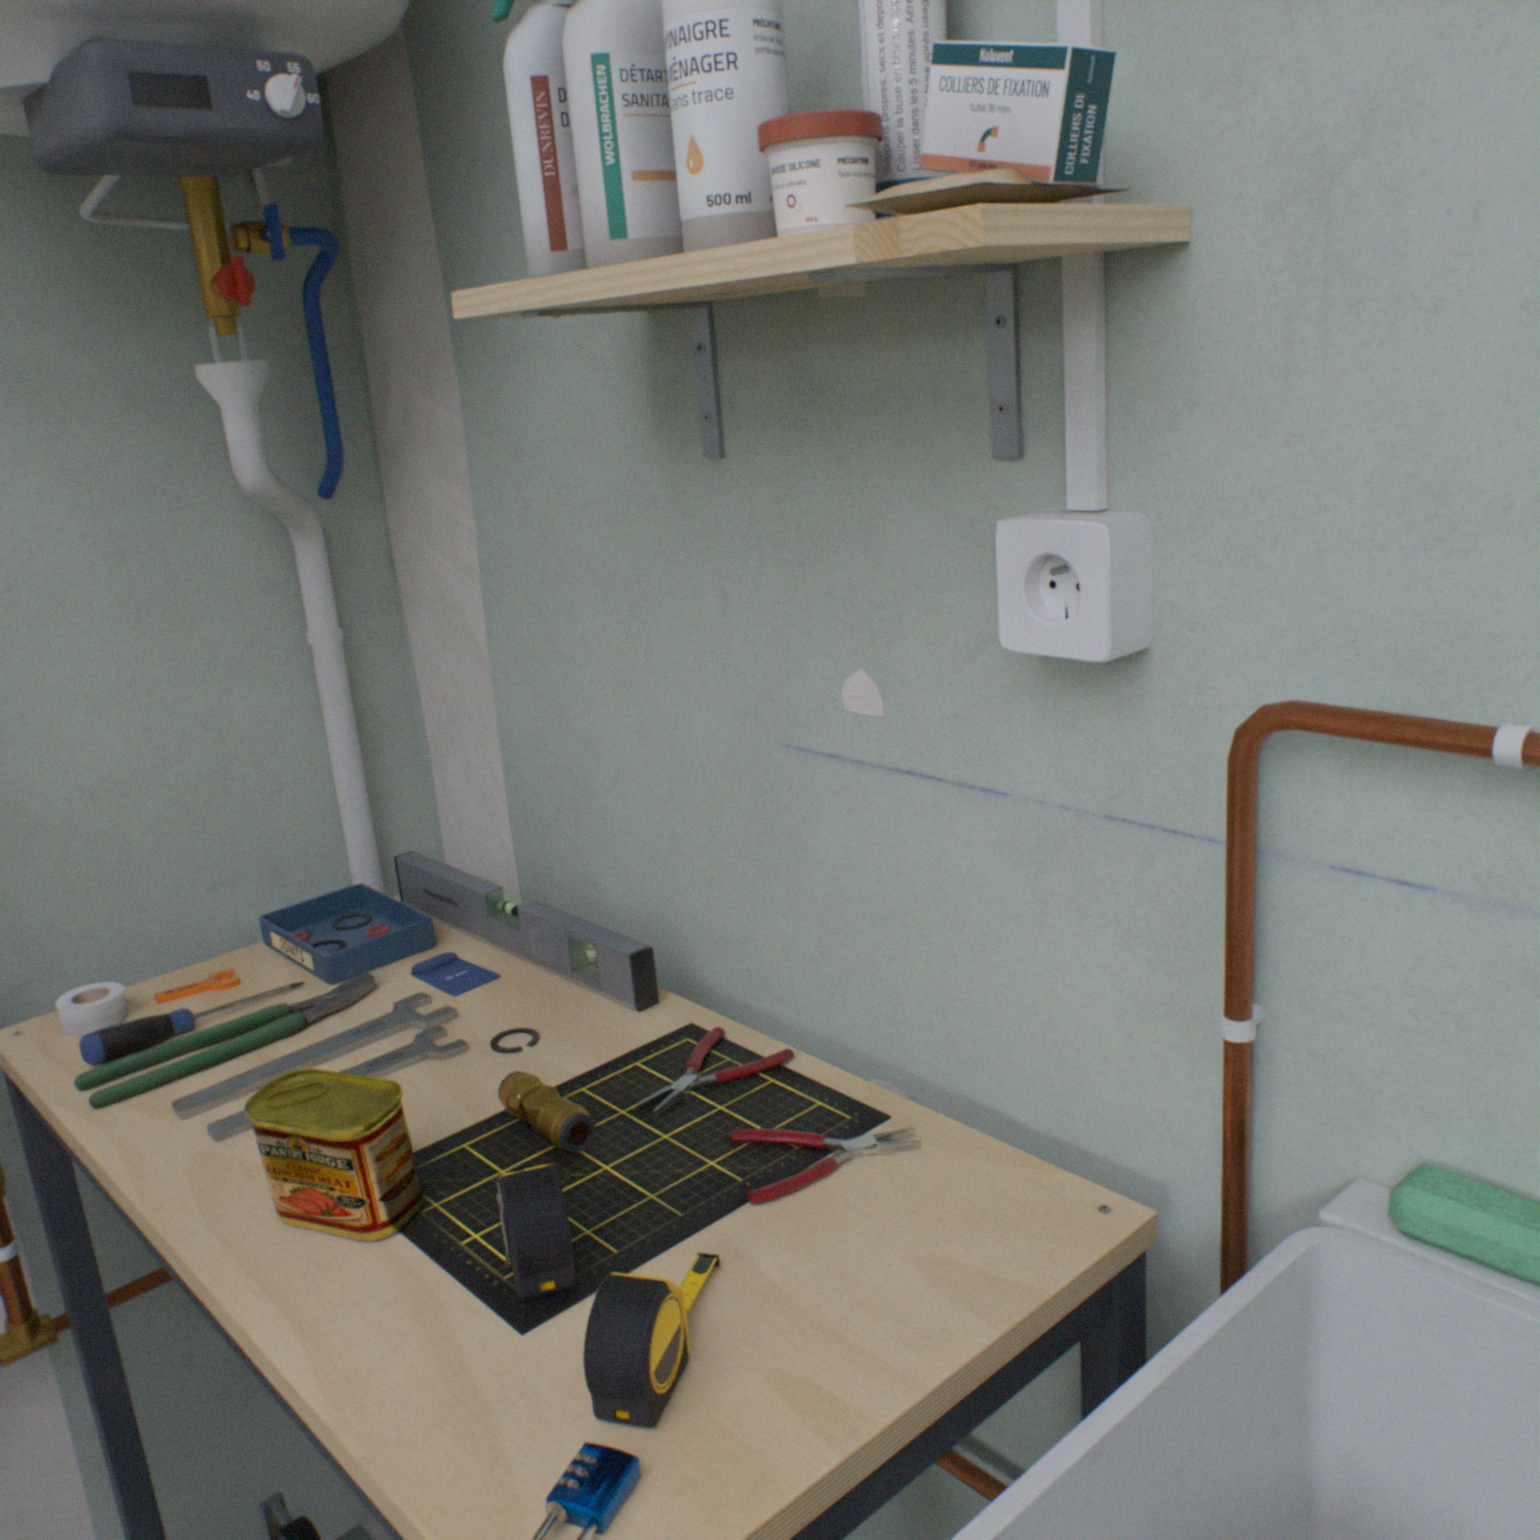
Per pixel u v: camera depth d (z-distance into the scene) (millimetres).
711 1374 742
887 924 1049
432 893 1384
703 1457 687
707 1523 648
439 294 1295
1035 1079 975
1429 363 664
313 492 1432
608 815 1302
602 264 896
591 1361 699
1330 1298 756
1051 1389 1042
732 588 1087
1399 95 644
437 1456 701
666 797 1224
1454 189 637
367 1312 814
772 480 1023
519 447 1260
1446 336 655
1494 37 610
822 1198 887
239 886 1446
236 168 1026
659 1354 710
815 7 885
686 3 795
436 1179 939
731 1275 820
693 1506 658
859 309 920
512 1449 702
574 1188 916
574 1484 658
